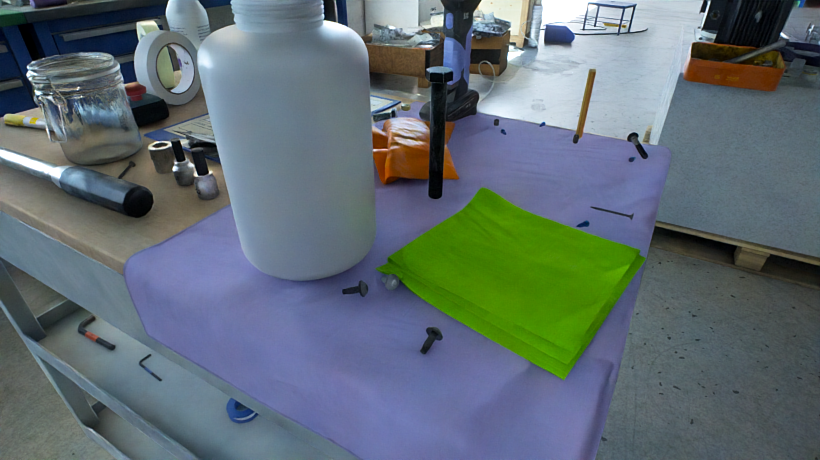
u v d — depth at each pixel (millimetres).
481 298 373
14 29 1664
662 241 1930
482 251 427
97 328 881
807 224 1631
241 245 404
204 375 456
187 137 644
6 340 1459
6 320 1533
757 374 1372
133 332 502
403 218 483
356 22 4495
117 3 1918
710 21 1671
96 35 1880
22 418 1228
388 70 3822
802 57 1684
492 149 634
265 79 293
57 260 513
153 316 424
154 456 948
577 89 3800
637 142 635
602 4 5733
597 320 352
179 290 385
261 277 400
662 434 1207
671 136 1691
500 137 671
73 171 496
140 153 617
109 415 1027
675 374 1372
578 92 3730
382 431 313
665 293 1678
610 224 476
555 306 366
